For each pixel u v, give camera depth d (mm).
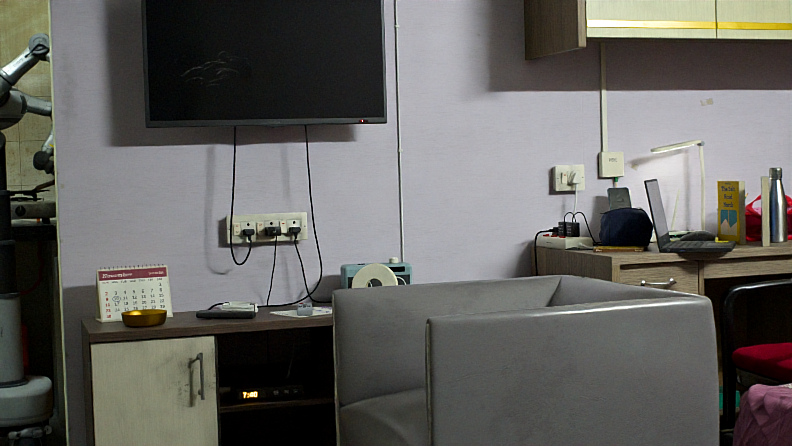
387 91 3735
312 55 3522
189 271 3559
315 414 3652
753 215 3796
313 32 3521
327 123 3545
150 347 3179
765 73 4174
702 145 4010
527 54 3854
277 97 3494
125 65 3477
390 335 3007
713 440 2646
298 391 3366
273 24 3482
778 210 3709
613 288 2941
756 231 3858
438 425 2424
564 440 2517
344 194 3703
